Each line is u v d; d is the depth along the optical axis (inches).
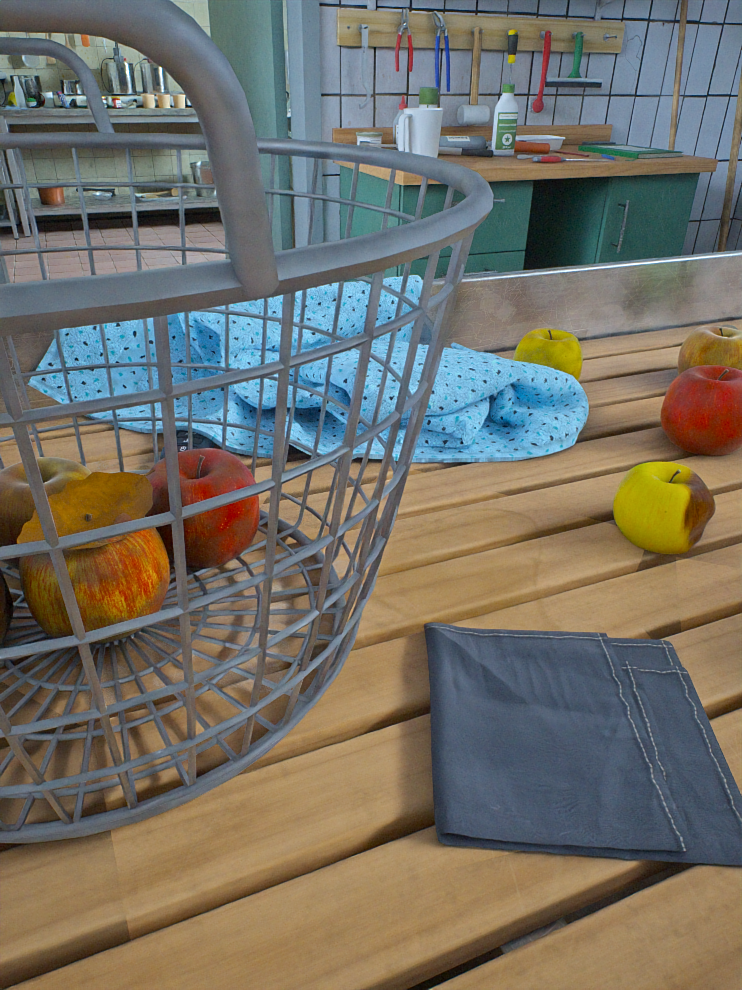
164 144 17.60
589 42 103.33
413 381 23.24
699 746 13.21
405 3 92.40
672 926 10.53
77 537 7.08
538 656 15.07
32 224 17.84
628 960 10.11
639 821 11.77
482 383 23.52
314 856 11.63
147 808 11.18
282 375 7.25
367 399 22.79
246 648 14.97
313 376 24.87
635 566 18.51
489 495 21.34
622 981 9.88
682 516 17.85
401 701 14.20
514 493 21.70
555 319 32.57
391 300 28.53
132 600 14.42
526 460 23.07
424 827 12.49
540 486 21.98
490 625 16.18
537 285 31.30
